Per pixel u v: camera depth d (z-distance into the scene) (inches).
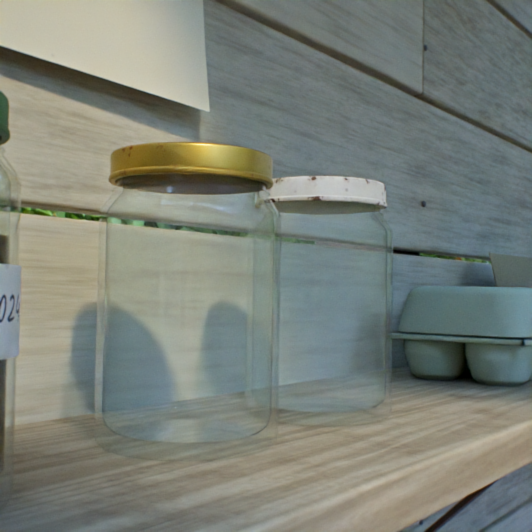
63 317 15.17
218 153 11.52
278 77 21.05
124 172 11.78
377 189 15.09
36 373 14.65
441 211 29.60
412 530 27.27
